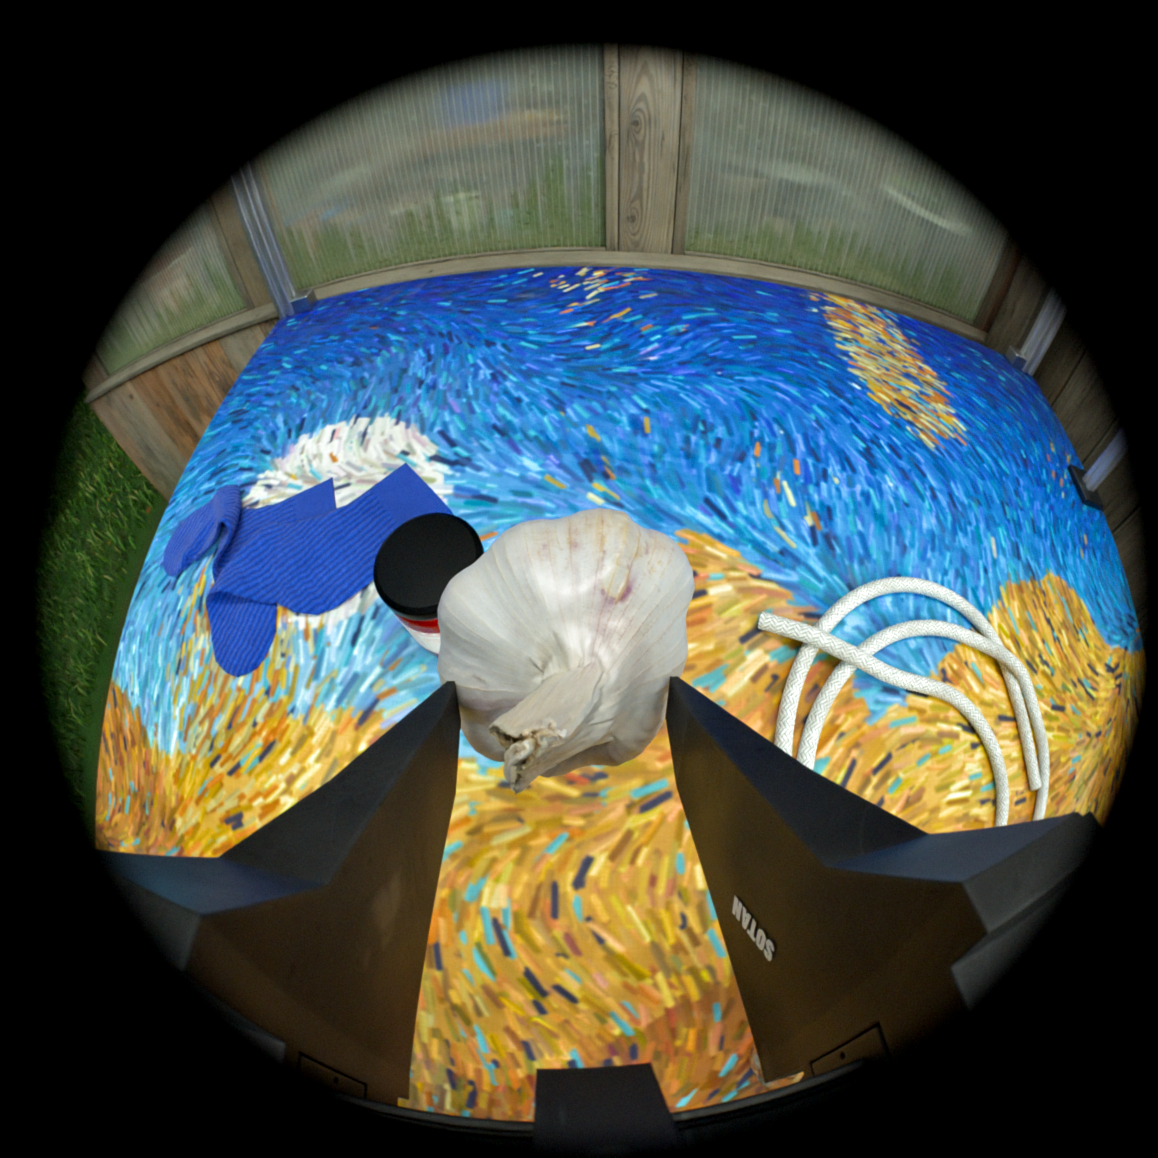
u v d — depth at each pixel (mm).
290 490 404
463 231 665
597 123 477
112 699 314
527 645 91
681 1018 229
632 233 665
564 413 427
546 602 90
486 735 101
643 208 618
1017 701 295
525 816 291
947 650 328
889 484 395
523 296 519
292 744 307
